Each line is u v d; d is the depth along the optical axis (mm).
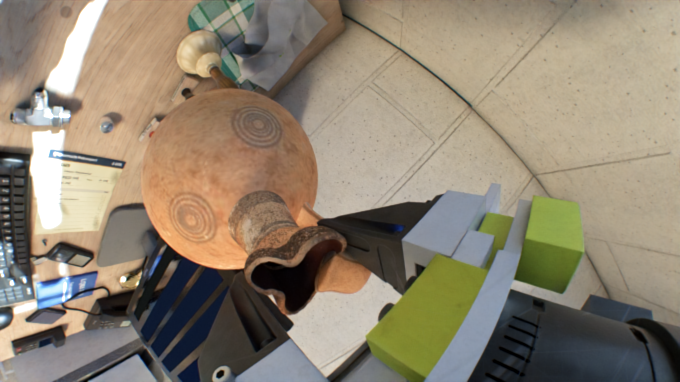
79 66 139
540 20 157
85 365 335
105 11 124
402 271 86
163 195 116
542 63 203
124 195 342
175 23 211
